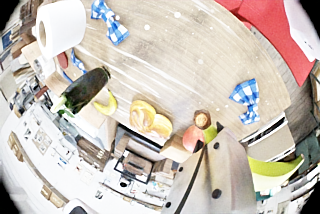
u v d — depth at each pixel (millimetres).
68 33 143
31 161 1080
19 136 1065
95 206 1511
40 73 250
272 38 112
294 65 102
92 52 233
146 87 263
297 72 104
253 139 465
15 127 1025
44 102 1674
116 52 217
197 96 233
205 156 77
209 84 203
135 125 318
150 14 142
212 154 70
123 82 276
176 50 179
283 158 1273
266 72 130
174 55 187
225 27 119
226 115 238
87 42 213
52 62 300
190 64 189
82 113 410
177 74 213
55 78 416
